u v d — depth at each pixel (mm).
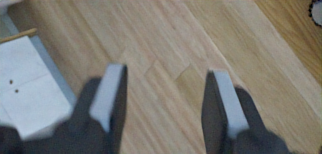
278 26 446
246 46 1431
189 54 1705
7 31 3360
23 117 2646
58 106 2800
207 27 1550
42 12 2807
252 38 1394
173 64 1825
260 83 1449
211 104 111
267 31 1330
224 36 1497
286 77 1345
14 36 2902
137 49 2016
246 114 103
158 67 1933
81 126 81
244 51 1448
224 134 92
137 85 2164
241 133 85
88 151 75
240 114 95
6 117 2595
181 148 2067
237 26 1426
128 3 1914
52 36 2841
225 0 1421
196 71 1715
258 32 1362
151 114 2171
